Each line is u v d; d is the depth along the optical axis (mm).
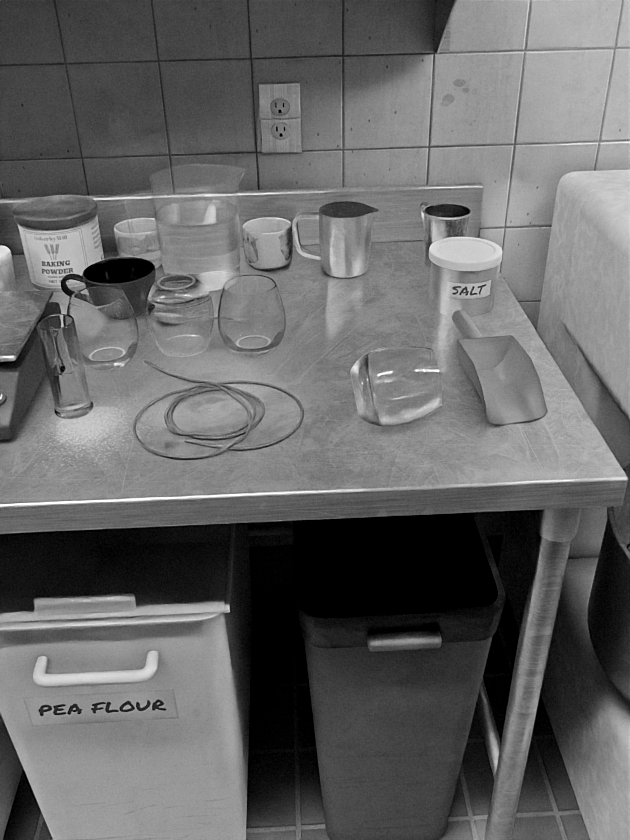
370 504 857
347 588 1705
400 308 1227
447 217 1361
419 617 1067
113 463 895
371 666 1131
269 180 1422
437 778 1307
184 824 1240
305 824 1466
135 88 1329
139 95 1335
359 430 942
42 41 1285
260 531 1768
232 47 1303
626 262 1075
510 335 1035
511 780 1193
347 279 1327
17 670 1024
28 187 1409
